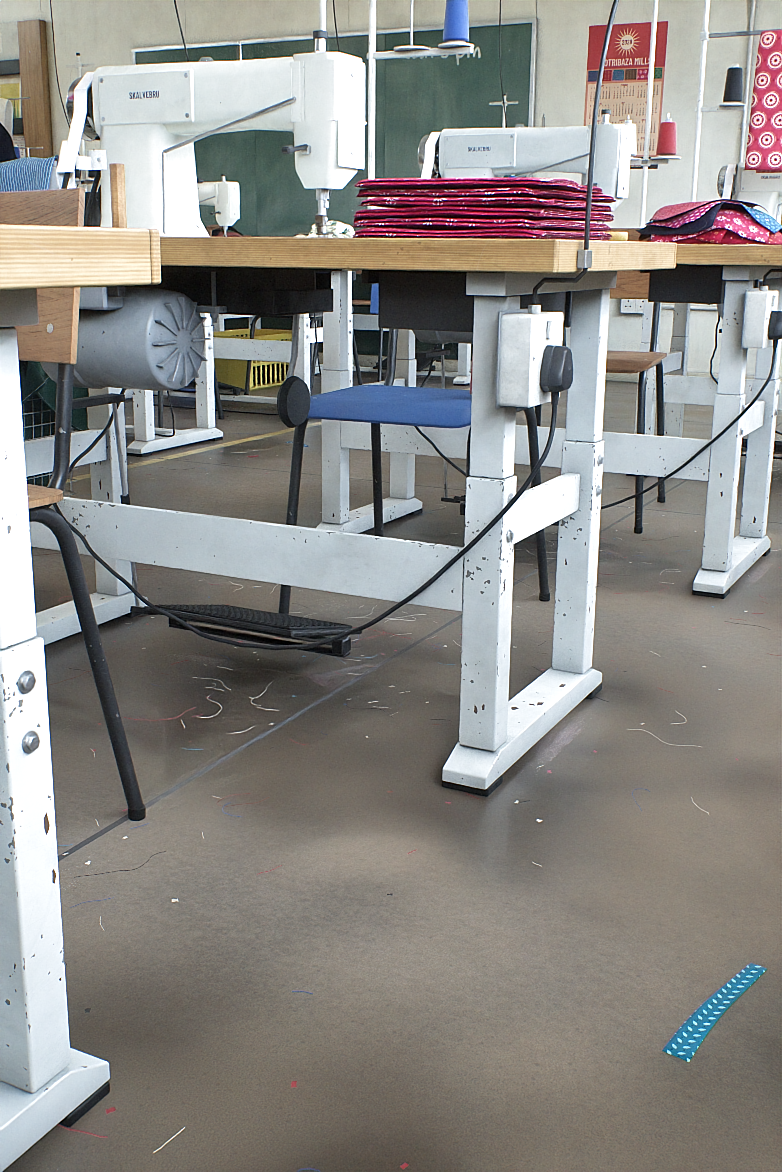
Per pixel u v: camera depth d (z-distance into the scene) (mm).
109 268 879
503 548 1701
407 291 1781
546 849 1600
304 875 1527
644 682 2221
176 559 1958
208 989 1291
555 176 7173
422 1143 1073
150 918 1426
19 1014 1033
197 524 1924
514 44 7090
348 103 1868
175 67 1950
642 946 1380
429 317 1774
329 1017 1247
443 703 2108
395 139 7549
